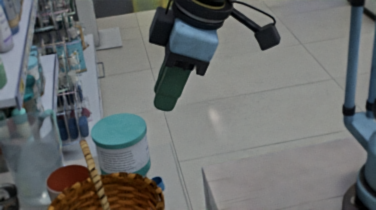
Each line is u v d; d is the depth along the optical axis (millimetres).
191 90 3112
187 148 2629
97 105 2521
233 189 941
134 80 3274
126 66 3444
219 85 3136
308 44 3501
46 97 1611
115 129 1017
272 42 617
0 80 1073
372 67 890
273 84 3094
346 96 908
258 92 3031
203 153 2584
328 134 2633
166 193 997
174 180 1027
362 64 3211
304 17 3882
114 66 3458
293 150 1023
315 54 3372
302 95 2965
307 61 3301
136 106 3009
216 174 980
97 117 2430
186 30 586
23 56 1204
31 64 1546
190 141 2678
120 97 3110
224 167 996
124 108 3001
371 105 922
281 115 2811
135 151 1002
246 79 3170
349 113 919
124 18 4149
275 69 3247
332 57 3319
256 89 3062
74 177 981
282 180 951
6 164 1166
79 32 2993
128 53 3607
